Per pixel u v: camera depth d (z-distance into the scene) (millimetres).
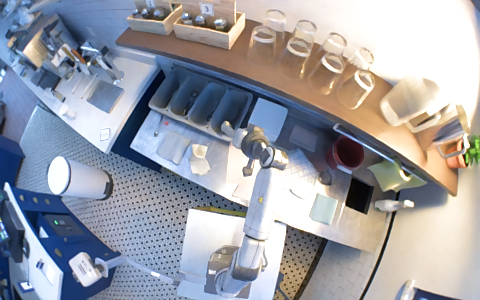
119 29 895
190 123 923
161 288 1476
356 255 1010
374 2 304
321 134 1007
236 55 518
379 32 376
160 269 1544
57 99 1037
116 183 1802
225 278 490
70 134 1983
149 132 1012
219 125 1005
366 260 881
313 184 914
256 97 1026
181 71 1023
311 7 433
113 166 1859
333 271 1156
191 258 880
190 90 1059
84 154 1898
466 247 228
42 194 1363
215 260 716
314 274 1387
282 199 904
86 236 1399
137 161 1383
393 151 443
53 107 1095
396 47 377
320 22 467
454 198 415
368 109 469
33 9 426
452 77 284
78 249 1119
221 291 563
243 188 922
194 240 911
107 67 975
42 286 592
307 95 478
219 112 960
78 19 870
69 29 1040
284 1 455
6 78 2713
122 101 1079
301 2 433
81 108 1076
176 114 1015
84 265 332
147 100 1209
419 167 419
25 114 2143
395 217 821
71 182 1187
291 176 911
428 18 220
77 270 313
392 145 435
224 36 477
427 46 290
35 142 1954
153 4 491
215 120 950
